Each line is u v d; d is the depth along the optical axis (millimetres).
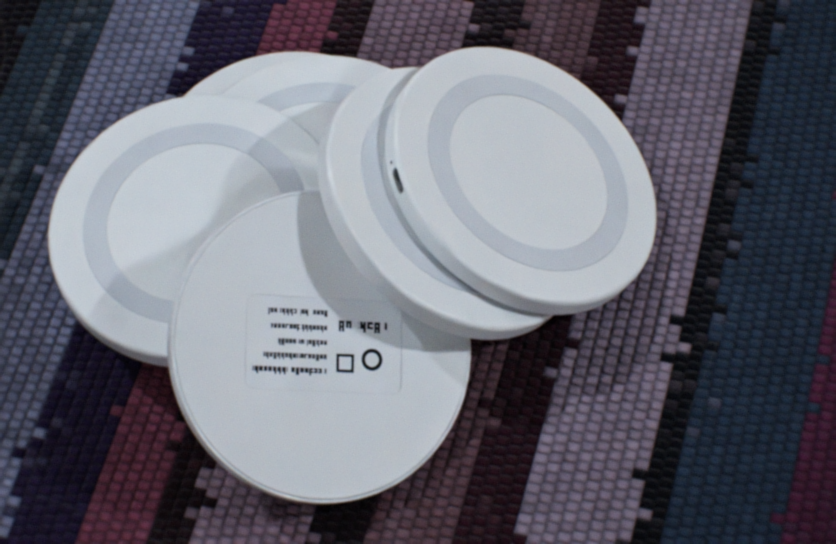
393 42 754
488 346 689
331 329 661
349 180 660
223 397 647
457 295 659
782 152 720
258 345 653
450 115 684
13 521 668
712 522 653
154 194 691
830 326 685
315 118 711
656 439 669
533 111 702
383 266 650
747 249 702
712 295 694
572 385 680
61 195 693
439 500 663
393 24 758
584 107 714
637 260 689
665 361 683
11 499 672
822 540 648
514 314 667
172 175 694
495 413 677
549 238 676
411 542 656
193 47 759
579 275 674
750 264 699
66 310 707
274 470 649
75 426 684
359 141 671
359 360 662
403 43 754
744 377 678
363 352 663
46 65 759
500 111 695
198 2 769
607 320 692
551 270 670
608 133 713
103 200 691
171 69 754
